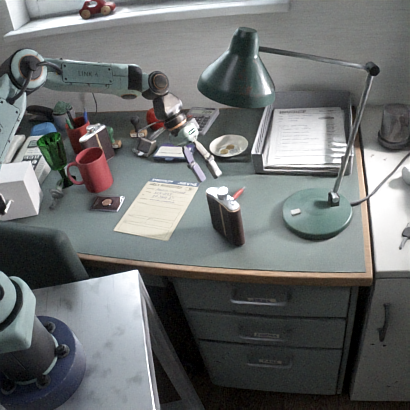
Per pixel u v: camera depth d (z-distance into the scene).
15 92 0.546
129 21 1.249
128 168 1.166
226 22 1.257
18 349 0.471
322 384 1.065
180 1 1.311
